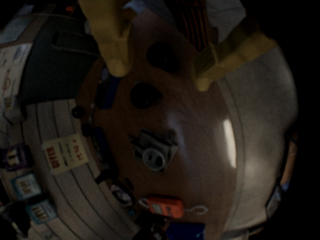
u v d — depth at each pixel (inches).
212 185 5.83
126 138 11.20
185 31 17.52
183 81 6.28
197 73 2.51
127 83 9.50
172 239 7.63
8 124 5.92
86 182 15.72
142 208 12.88
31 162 7.94
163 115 7.92
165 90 7.34
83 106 17.07
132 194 13.39
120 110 10.88
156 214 10.07
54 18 14.67
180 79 6.37
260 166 13.99
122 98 10.33
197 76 2.57
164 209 8.47
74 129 18.21
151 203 9.55
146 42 7.07
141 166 10.69
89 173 17.03
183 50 5.49
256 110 16.27
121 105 10.63
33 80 12.32
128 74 9.18
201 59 2.13
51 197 9.13
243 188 19.59
